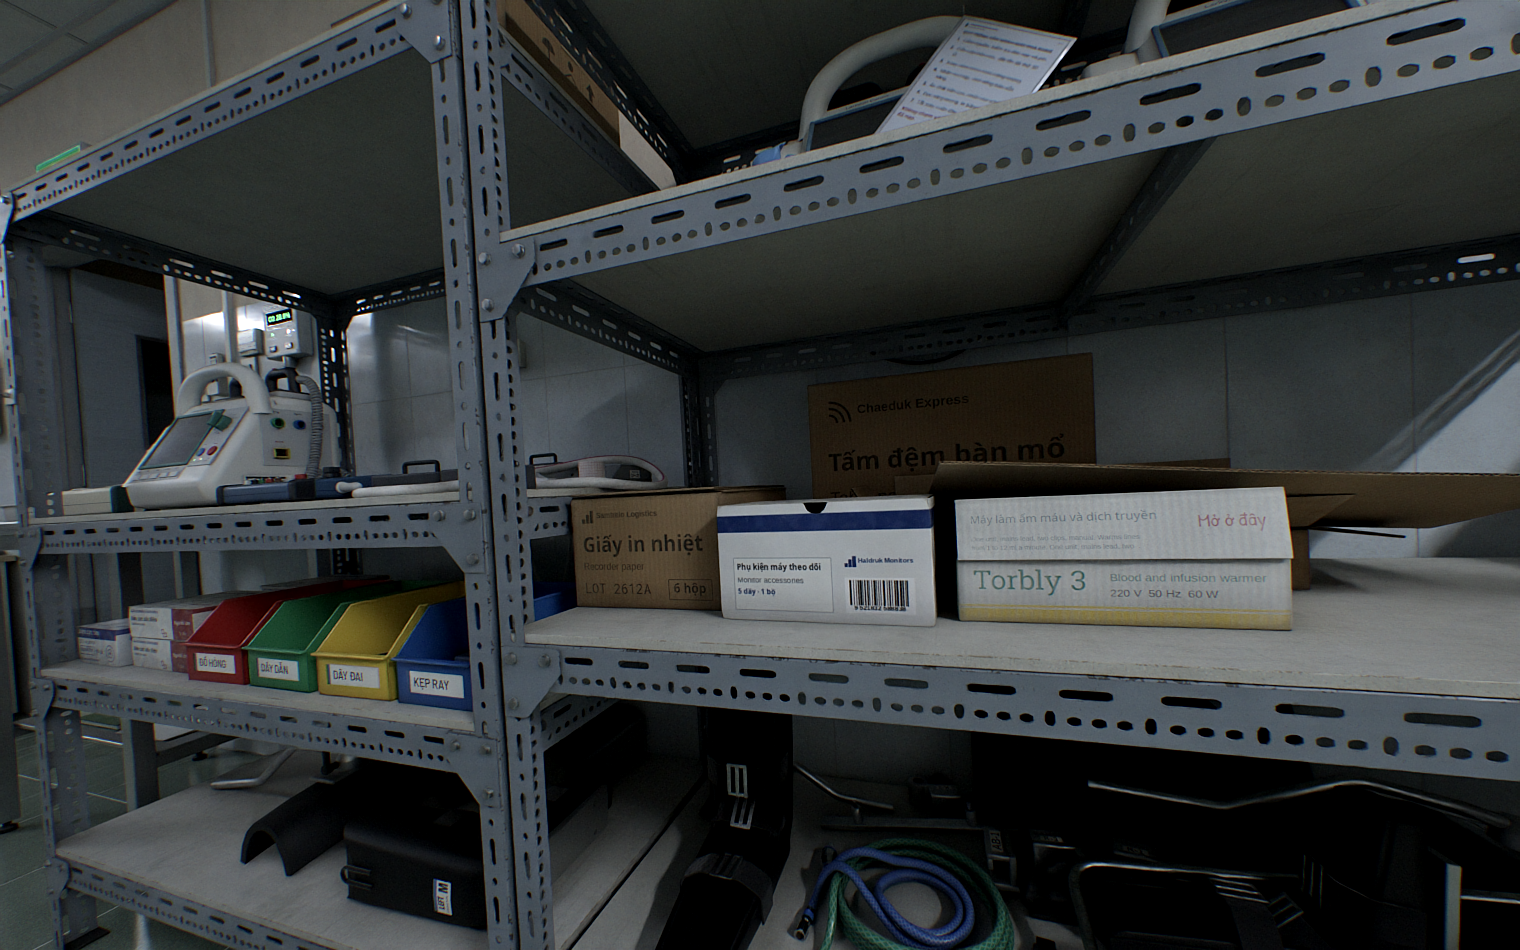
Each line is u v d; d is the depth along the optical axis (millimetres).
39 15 1896
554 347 1404
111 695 946
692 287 796
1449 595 596
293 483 840
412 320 1563
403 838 822
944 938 695
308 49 723
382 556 1641
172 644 961
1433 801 685
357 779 1056
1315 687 398
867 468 1013
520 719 673
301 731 780
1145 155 521
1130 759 891
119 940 1072
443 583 1031
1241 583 508
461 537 660
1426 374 856
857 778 1183
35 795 1670
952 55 658
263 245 1240
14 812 1483
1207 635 499
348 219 1148
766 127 1097
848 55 742
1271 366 919
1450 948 530
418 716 702
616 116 1067
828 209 502
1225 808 754
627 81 954
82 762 1092
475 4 624
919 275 795
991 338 1061
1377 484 540
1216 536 511
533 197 1101
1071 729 452
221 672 884
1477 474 502
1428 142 524
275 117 843
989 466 598
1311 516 624
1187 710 424
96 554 2477
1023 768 931
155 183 992
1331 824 622
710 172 1184
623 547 750
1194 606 521
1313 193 612
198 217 1111
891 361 1095
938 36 705
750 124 1086
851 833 957
